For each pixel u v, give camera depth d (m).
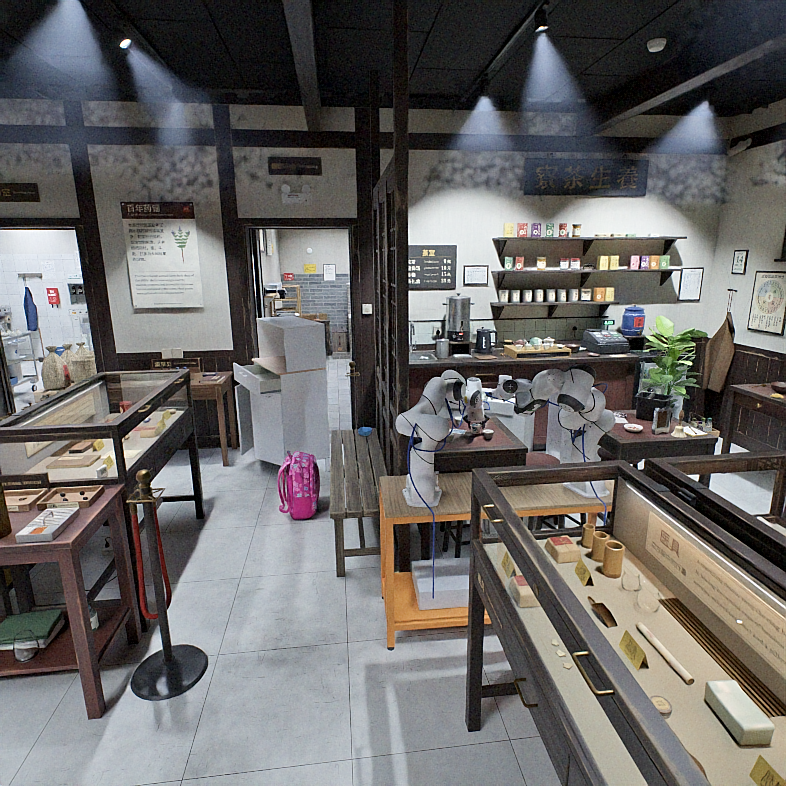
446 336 4.836
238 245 4.610
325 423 4.351
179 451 4.963
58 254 9.203
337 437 3.978
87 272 4.510
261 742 1.973
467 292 4.979
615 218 4.986
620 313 5.223
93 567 3.104
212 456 4.831
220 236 4.587
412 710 2.106
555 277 5.052
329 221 4.656
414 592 2.610
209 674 2.298
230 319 4.764
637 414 3.445
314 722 2.056
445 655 2.396
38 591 2.884
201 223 4.543
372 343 4.980
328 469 4.461
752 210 4.706
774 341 4.523
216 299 4.710
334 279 9.884
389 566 2.319
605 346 4.759
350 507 2.862
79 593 1.949
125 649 2.449
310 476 3.576
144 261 4.533
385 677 2.273
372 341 4.975
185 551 3.266
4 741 1.986
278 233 9.574
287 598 2.806
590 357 4.661
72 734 2.013
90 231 4.446
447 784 1.810
